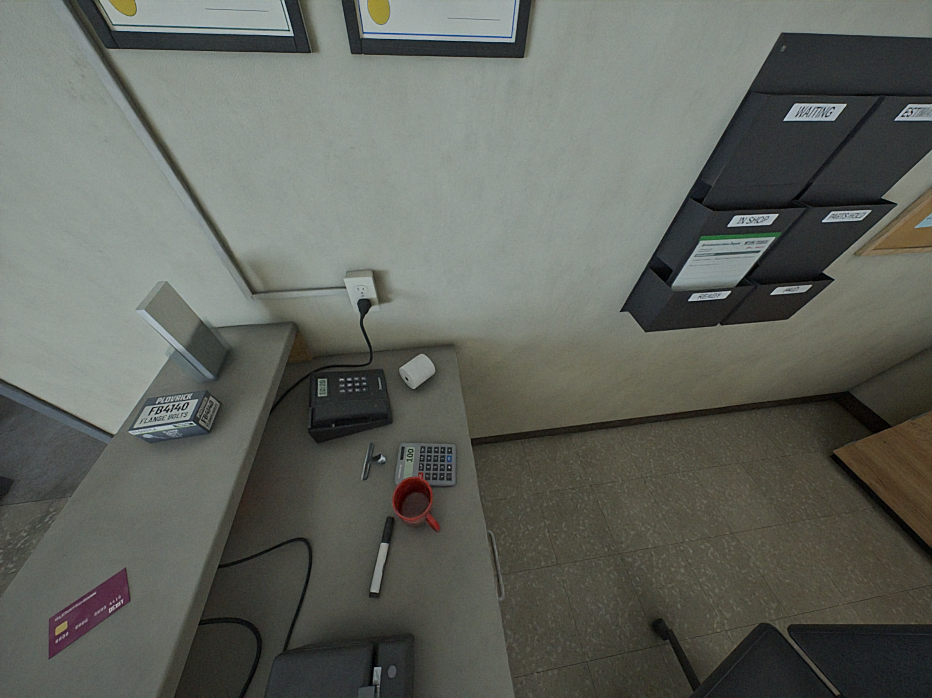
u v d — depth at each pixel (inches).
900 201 32.19
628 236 30.63
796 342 52.22
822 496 60.76
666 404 64.67
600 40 19.09
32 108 17.80
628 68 20.36
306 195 23.47
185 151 20.35
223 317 31.09
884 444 56.54
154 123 19.06
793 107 22.06
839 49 21.14
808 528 56.70
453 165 23.35
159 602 16.64
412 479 24.13
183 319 24.31
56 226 22.64
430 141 21.92
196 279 27.48
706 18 19.01
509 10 17.37
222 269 27.11
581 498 59.44
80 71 16.97
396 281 30.76
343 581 22.28
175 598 16.77
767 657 32.27
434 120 21.01
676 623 47.08
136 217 22.95
